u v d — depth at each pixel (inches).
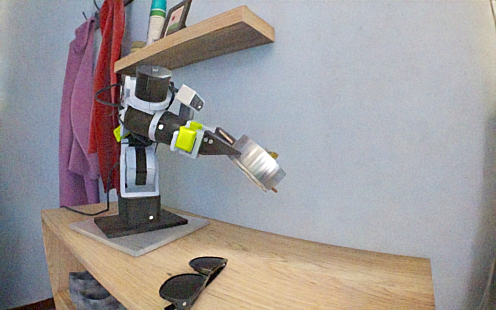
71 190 37.07
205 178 25.31
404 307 9.19
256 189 21.78
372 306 9.66
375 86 16.27
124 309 20.12
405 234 14.89
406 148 15.09
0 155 35.05
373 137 16.37
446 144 13.60
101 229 17.32
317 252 16.38
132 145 20.45
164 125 15.00
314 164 18.83
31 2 37.14
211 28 18.68
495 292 9.76
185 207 27.09
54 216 20.40
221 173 24.09
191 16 27.28
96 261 13.12
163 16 25.35
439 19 13.52
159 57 24.20
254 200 21.89
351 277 12.59
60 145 37.06
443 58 13.57
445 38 13.40
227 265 14.41
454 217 13.12
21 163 38.49
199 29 19.47
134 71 28.54
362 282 11.93
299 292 11.38
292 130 19.92
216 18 18.41
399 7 15.03
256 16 18.38
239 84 23.00
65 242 15.66
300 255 15.97
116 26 31.16
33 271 38.58
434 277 13.50
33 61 39.46
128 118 15.33
